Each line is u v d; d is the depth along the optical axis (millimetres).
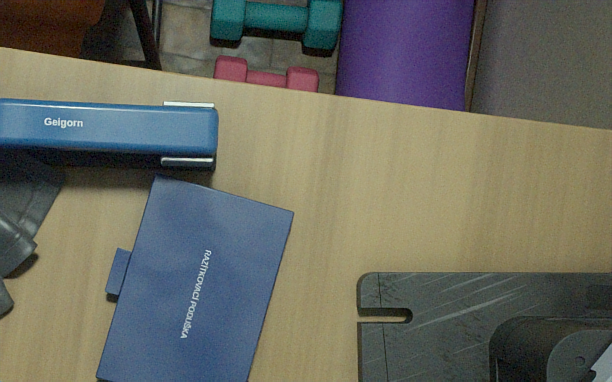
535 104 926
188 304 423
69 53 847
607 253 438
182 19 1188
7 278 436
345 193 438
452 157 439
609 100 772
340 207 438
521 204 439
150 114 396
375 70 1046
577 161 439
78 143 394
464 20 1099
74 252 437
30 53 441
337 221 438
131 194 438
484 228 438
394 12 1053
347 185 439
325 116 440
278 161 439
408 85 1036
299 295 436
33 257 437
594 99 799
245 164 439
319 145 439
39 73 440
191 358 422
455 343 425
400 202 438
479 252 438
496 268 437
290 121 440
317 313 436
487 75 1087
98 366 422
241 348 422
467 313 425
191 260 423
